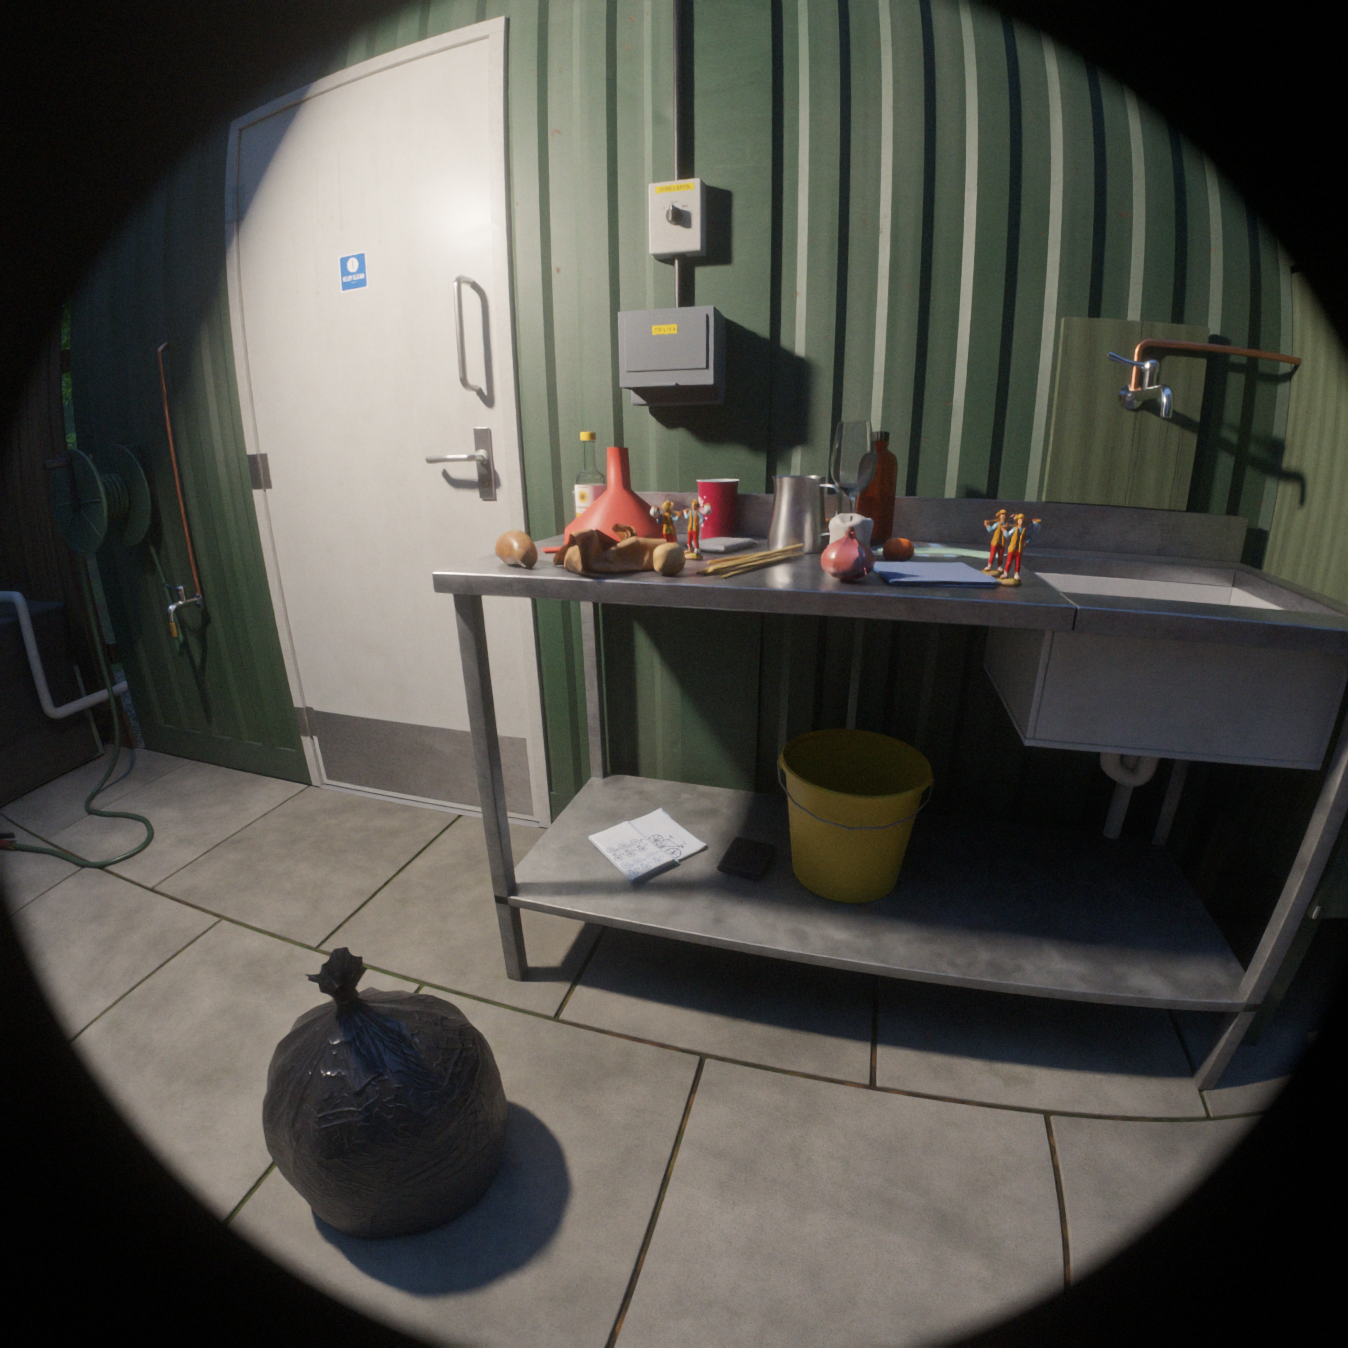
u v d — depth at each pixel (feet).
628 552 3.161
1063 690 2.850
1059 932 3.542
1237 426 3.526
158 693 7.035
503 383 4.672
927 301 3.830
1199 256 3.300
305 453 5.374
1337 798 2.459
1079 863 4.160
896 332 3.910
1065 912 3.703
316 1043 2.454
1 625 5.703
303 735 6.443
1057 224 3.464
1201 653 2.630
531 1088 3.410
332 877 5.177
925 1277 2.402
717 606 2.889
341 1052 2.429
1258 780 3.617
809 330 4.040
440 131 4.189
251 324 5.105
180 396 5.568
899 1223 2.667
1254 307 3.287
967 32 3.183
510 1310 2.282
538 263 4.329
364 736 6.246
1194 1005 2.967
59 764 6.518
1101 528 3.895
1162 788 4.243
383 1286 2.301
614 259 4.215
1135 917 3.612
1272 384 3.408
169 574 6.294
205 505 5.900
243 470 5.587
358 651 5.919
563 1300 2.349
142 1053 3.318
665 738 5.313
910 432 4.085
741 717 5.059
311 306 4.905
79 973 3.830
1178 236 3.284
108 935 4.268
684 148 3.840
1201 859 4.240
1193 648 2.633
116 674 10.112
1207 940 3.362
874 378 4.065
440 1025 2.742
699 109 3.733
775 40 3.506
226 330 5.160
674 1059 3.616
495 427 4.843
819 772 4.356
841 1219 2.708
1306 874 2.601
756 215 3.878
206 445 5.617
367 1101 2.367
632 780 5.336
